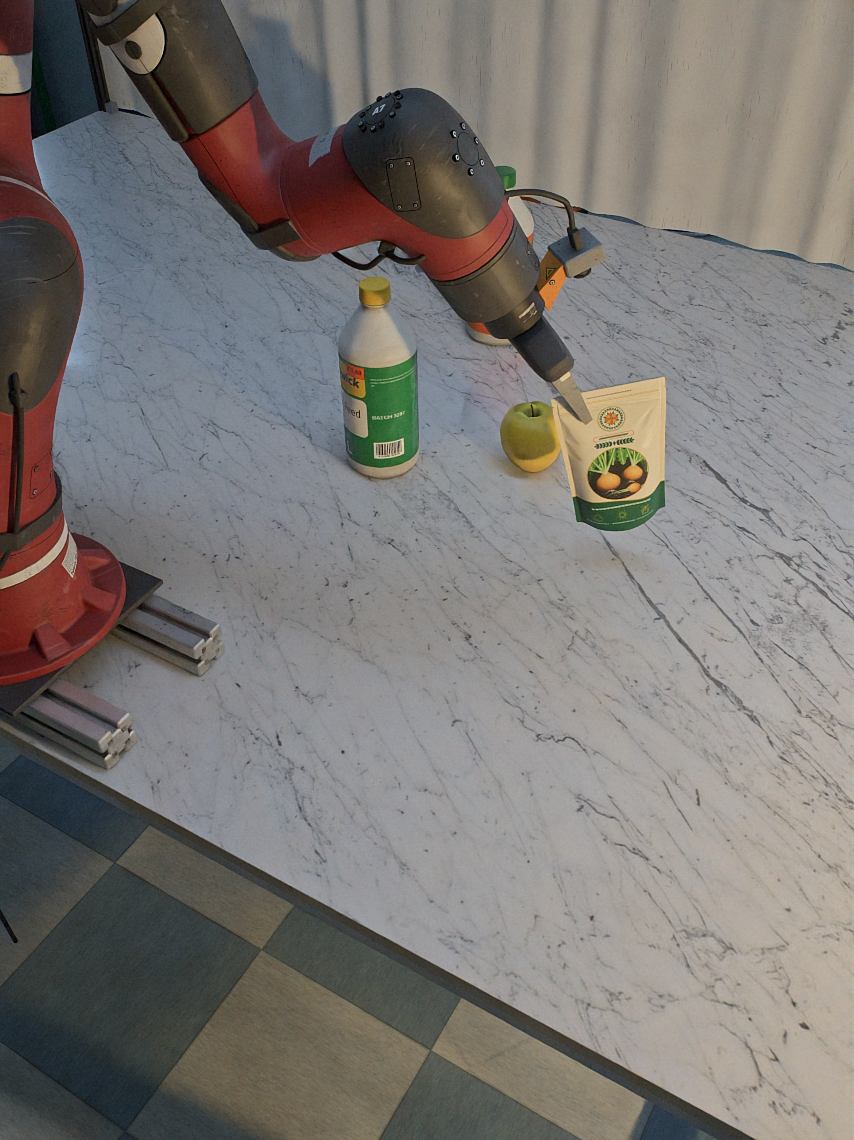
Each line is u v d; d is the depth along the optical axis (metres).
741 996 0.770
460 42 1.726
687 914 0.819
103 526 1.177
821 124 1.524
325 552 1.140
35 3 3.196
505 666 1.014
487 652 1.028
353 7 1.792
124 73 2.130
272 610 1.074
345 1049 1.473
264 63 1.935
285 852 0.863
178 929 1.610
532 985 0.777
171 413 1.343
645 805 0.894
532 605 1.076
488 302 0.819
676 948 0.798
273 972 1.558
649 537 1.154
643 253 1.667
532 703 0.979
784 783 0.909
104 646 1.039
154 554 1.141
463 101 1.785
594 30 1.609
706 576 1.106
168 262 1.659
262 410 1.346
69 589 0.971
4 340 0.780
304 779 0.917
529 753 0.936
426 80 1.794
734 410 1.336
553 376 0.856
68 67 3.282
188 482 1.235
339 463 1.260
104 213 1.799
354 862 0.856
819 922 0.813
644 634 1.044
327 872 0.849
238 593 1.094
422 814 0.889
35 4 3.198
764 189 1.611
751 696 0.983
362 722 0.964
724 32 1.518
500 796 0.902
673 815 0.886
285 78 1.935
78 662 1.023
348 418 1.196
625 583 1.099
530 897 0.831
